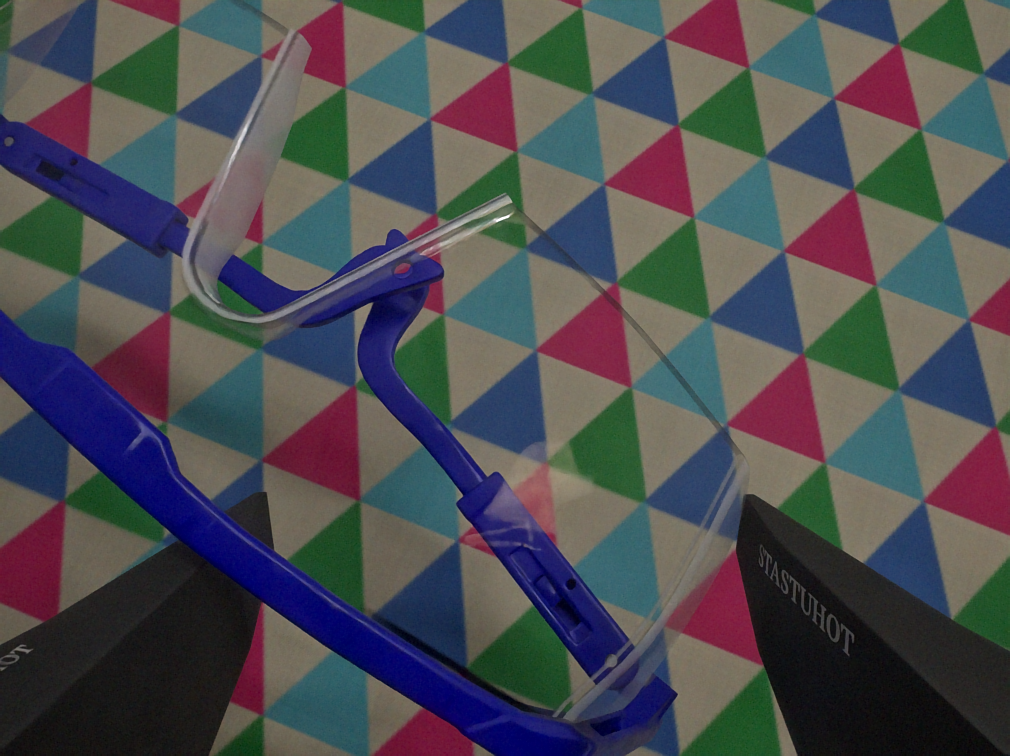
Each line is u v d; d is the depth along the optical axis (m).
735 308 0.219
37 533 0.196
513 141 0.231
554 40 0.241
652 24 0.244
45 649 0.083
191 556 0.103
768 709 0.192
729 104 0.237
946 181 0.233
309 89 0.233
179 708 0.097
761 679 0.193
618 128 0.233
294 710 0.187
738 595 0.199
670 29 0.243
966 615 0.200
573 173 0.229
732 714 0.191
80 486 0.199
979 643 0.085
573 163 0.230
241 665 0.113
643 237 0.224
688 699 0.192
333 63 0.235
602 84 0.237
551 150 0.230
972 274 0.225
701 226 0.226
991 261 0.227
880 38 0.246
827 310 0.220
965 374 0.217
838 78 0.241
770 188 0.230
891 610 0.091
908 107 0.239
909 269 0.225
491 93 0.235
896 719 0.084
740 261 0.223
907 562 0.203
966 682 0.079
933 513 0.206
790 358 0.216
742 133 0.235
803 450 0.209
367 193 0.224
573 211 0.225
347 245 0.220
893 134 0.237
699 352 0.216
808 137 0.235
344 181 0.225
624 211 0.226
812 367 0.216
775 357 0.216
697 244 0.224
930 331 0.220
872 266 0.225
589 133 0.233
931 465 0.210
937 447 0.211
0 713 0.073
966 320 0.221
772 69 0.241
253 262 0.217
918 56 0.244
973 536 0.205
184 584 0.096
